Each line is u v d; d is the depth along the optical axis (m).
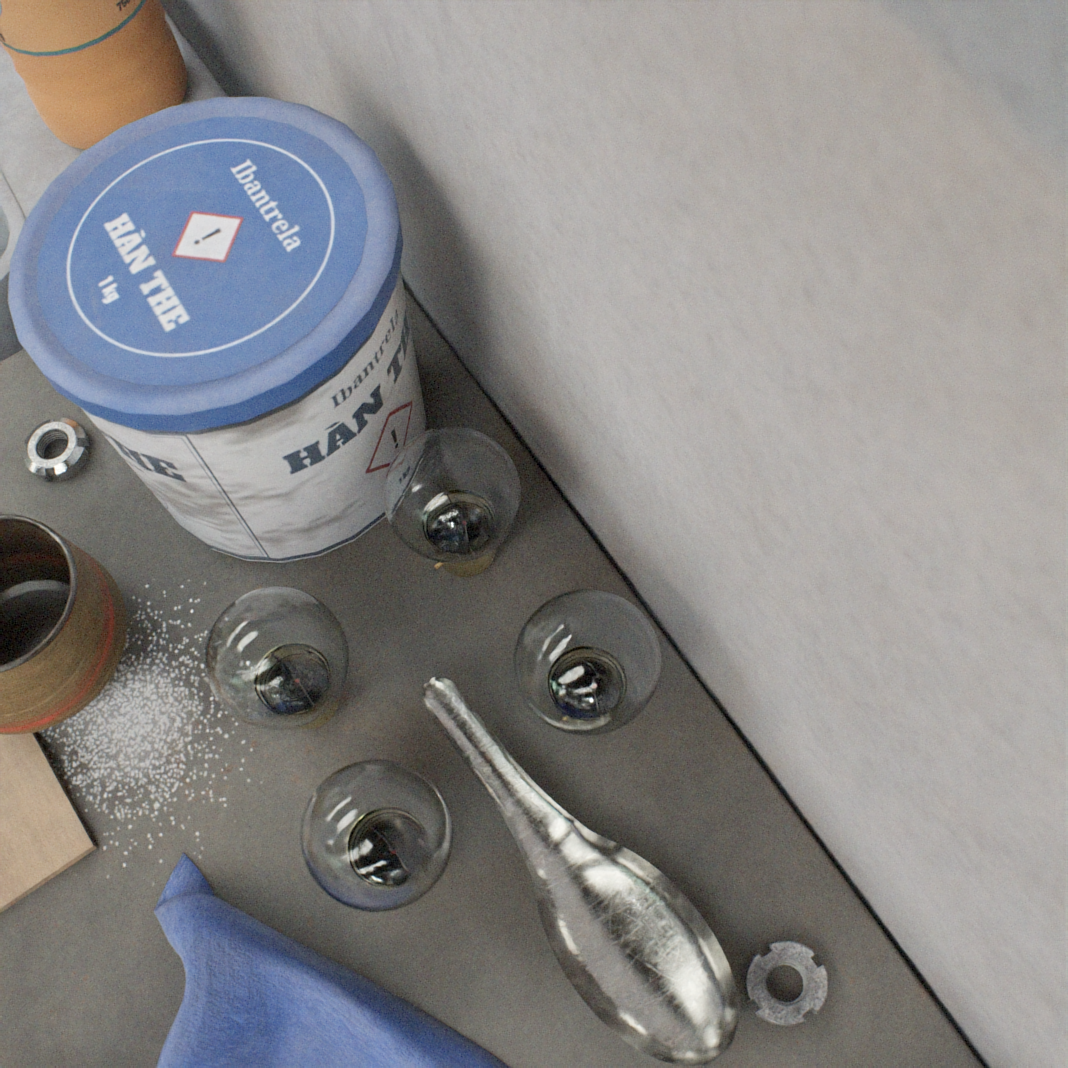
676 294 0.266
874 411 0.215
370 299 0.343
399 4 0.320
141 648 0.436
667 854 0.395
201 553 0.451
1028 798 0.241
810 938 0.381
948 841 0.295
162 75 0.512
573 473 0.430
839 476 0.242
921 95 0.156
